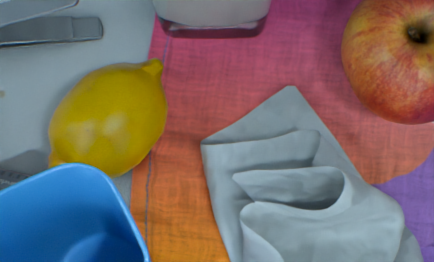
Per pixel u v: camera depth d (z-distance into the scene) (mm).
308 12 481
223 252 463
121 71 432
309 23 480
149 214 464
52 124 437
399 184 469
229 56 477
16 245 408
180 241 463
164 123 447
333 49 478
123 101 425
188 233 463
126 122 426
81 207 415
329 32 480
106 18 480
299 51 478
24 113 473
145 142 437
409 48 411
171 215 464
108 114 424
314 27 480
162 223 463
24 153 470
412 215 466
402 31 412
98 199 404
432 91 415
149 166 469
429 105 421
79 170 369
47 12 439
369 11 417
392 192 468
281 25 480
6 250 399
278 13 481
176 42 478
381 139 472
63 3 435
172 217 464
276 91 475
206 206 466
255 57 477
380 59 413
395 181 469
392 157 471
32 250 425
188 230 463
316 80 476
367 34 415
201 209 465
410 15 412
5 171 466
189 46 477
